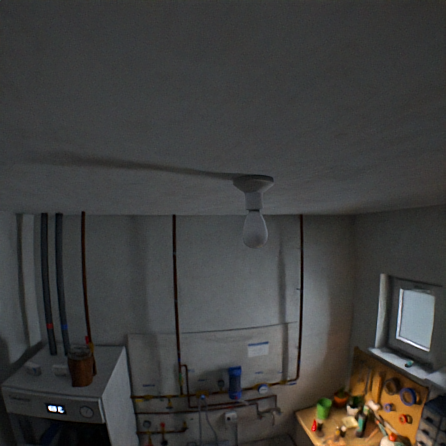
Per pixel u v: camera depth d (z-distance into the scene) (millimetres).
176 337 1411
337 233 1759
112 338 1408
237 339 1545
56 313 1346
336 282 1732
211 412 1468
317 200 902
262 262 1631
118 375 1156
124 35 114
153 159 367
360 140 281
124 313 1438
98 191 621
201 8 100
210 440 1462
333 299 1719
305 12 100
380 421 1146
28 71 126
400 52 118
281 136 283
